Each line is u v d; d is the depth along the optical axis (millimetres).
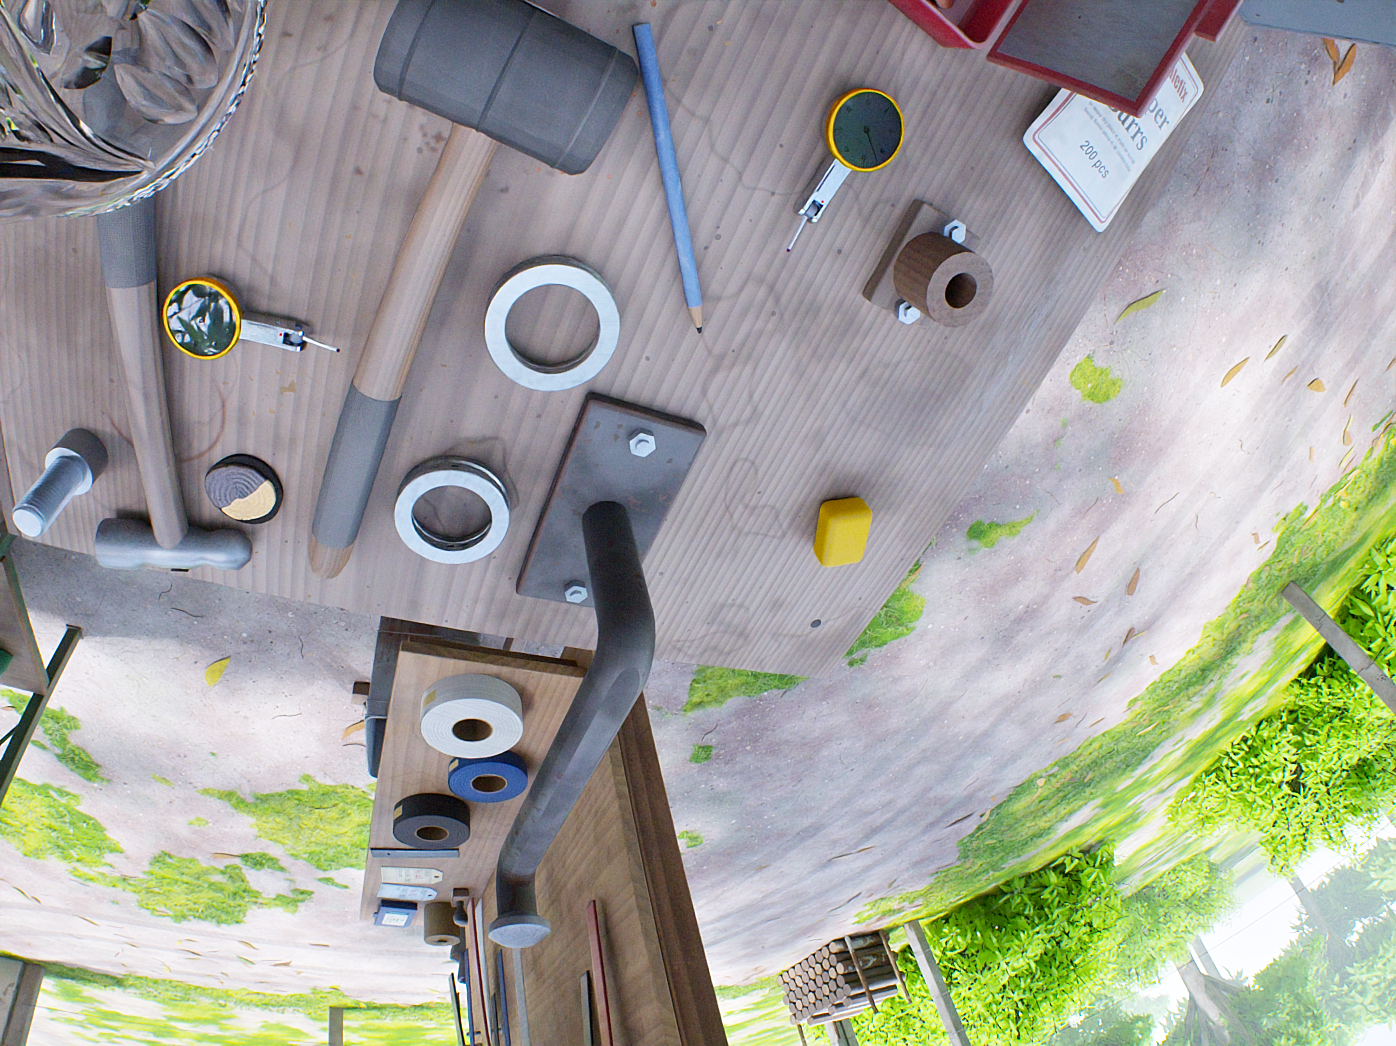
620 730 719
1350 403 1882
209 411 288
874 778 2551
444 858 1009
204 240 239
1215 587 2399
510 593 410
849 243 317
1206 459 1823
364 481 308
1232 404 1692
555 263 279
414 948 2800
